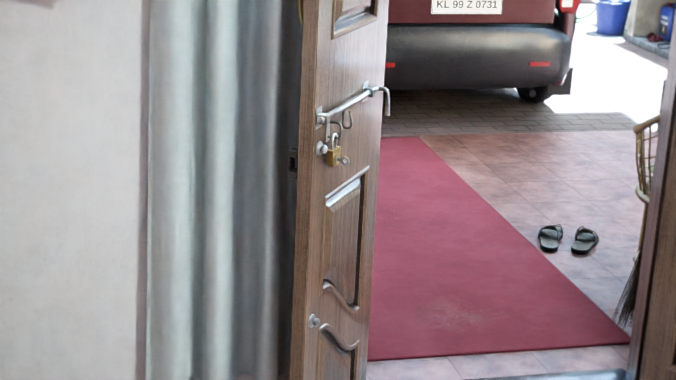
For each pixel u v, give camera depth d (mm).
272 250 3294
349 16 3032
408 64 6577
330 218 3118
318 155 2956
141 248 3365
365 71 3179
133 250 3361
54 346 3396
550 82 6833
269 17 3114
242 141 3294
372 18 3154
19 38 3106
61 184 3253
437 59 6608
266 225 3278
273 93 3154
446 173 6008
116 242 3342
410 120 6955
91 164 3255
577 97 7676
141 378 3490
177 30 3043
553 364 4061
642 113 7363
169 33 3057
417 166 6097
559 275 4801
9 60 3118
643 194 4510
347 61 3046
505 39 6664
